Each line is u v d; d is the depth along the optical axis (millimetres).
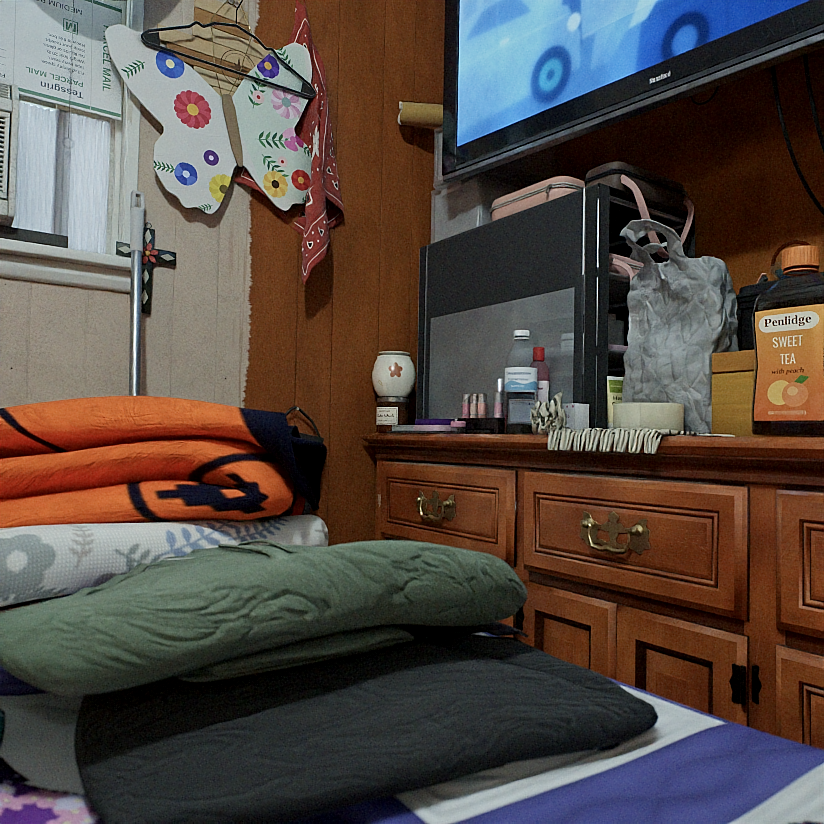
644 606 1132
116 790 301
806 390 918
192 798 286
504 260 1930
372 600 408
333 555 400
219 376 1632
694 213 1677
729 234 1602
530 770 359
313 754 326
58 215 1499
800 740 910
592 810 321
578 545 1227
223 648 353
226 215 1648
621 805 326
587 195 1391
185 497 781
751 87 1571
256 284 1688
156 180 1558
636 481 1142
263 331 1696
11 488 788
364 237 1862
